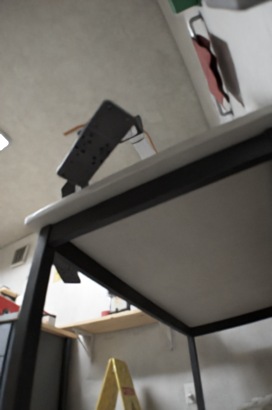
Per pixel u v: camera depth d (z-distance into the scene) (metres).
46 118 2.027
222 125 0.413
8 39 1.494
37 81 1.771
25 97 1.858
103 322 1.569
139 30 1.553
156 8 1.442
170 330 1.525
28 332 0.380
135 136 0.781
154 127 2.182
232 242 0.662
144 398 1.329
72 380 1.621
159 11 1.458
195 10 0.687
